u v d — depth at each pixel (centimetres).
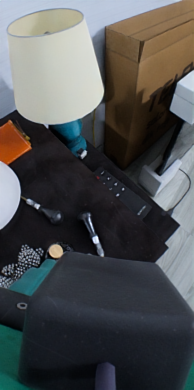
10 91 58.6
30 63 31.9
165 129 116.8
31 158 43.3
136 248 29.9
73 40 30.5
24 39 29.4
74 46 31.1
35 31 40.7
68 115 38.2
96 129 101.0
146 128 95.0
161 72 72.2
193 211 90.1
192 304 65.2
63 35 29.2
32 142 45.9
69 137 51.1
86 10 56.5
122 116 83.2
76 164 41.1
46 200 37.1
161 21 77.4
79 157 57.9
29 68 32.6
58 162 41.9
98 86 39.7
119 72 69.5
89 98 38.3
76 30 30.1
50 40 29.2
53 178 39.8
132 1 64.4
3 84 55.7
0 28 45.4
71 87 35.0
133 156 106.4
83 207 35.4
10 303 5.7
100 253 29.4
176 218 89.7
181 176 102.6
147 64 62.9
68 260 5.2
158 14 73.4
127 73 66.6
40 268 11.9
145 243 30.1
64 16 37.8
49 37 28.8
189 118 56.0
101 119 98.4
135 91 68.5
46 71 32.4
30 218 35.3
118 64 67.6
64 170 40.6
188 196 95.2
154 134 108.5
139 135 94.4
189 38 70.8
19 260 28.3
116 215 33.8
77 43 31.2
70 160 41.8
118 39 60.6
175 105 58.0
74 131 50.7
